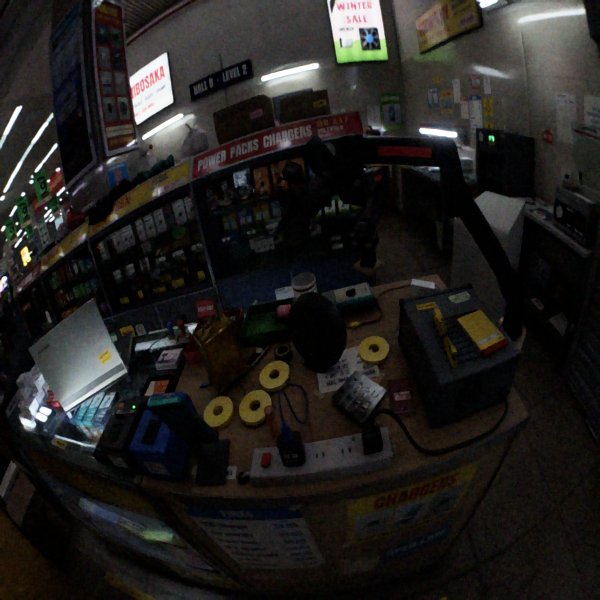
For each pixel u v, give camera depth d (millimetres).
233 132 1677
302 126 1593
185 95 4544
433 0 2376
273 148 1590
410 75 4053
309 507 449
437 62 2969
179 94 4516
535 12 864
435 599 698
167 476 437
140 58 3975
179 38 3946
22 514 550
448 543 675
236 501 418
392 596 778
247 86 4592
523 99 1528
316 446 440
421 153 464
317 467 409
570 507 610
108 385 670
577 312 1323
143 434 437
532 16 925
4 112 1739
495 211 1290
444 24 2334
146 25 3630
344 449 424
